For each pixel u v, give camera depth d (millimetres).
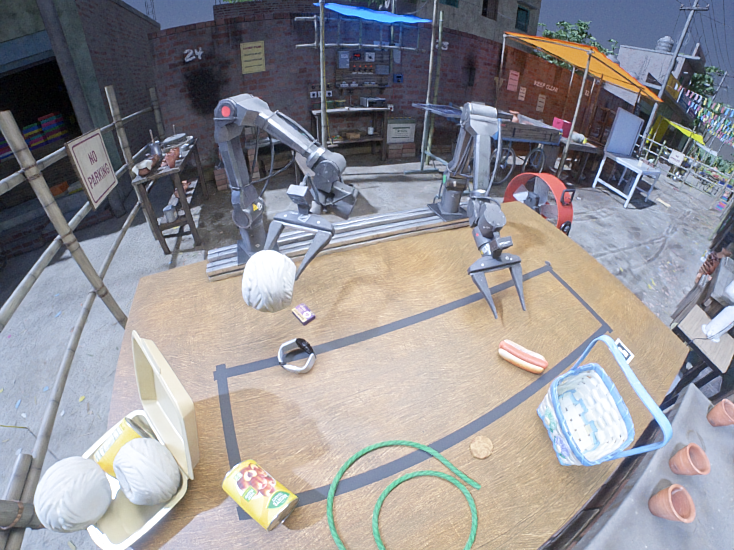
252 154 3055
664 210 3925
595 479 336
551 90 4559
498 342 614
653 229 3078
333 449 433
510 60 3841
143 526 246
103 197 1383
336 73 3194
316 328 642
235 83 2812
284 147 3668
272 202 2906
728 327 696
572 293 739
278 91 3113
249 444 424
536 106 4731
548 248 922
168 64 2267
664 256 2478
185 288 720
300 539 303
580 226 2833
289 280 485
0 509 303
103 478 253
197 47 2298
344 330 641
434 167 3677
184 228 2535
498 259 634
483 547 285
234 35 2394
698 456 272
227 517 314
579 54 2828
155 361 299
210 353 568
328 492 371
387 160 3974
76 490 203
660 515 235
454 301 716
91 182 1232
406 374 557
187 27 2083
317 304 699
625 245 2593
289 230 2486
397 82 3570
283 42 2692
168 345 569
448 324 658
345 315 675
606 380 389
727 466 264
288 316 666
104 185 1399
